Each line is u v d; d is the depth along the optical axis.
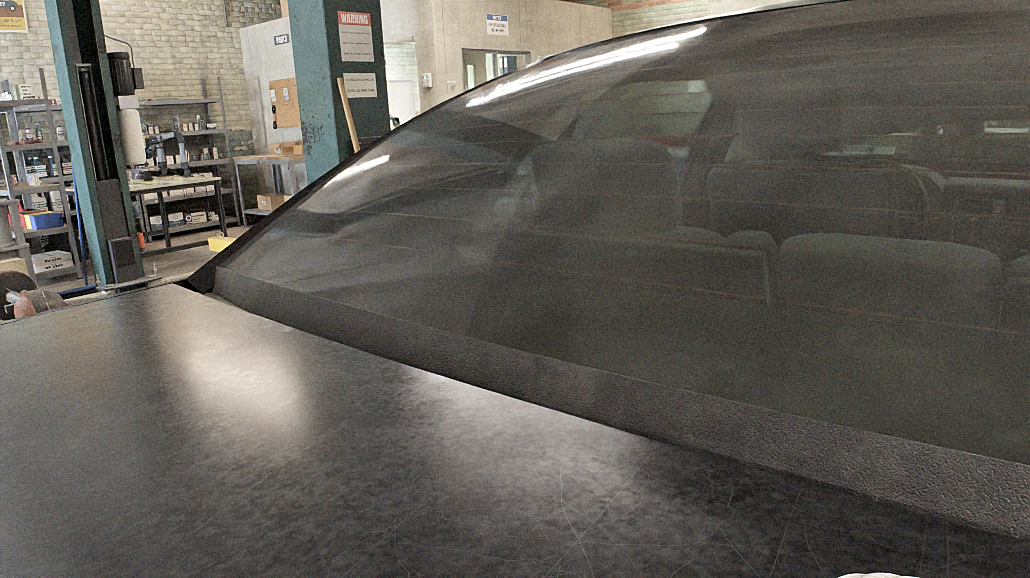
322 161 2.953
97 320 0.657
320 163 2.965
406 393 0.430
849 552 0.256
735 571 0.250
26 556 0.282
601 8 8.849
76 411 0.432
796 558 0.255
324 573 0.263
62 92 4.862
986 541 0.255
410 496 0.313
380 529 0.288
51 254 6.117
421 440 0.366
